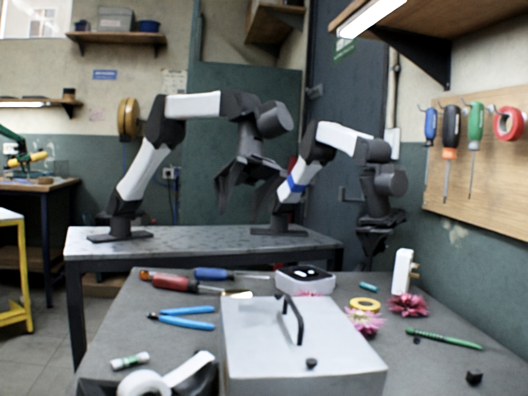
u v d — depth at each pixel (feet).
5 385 5.024
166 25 9.558
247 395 1.230
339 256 4.227
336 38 5.620
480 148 2.251
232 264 3.709
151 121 3.144
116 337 1.870
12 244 9.705
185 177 7.126
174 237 3.965
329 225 5.696
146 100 9.771
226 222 7.360
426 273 2.889
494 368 1.699
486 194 2.186
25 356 5.944
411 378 1.653
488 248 2.193
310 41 6.813
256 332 1.549
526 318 1.808
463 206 2.416
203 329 2.074
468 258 2.386
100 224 9.099
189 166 7.109
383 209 2.966
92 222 9.572
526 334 1.789
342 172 5.248
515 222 1.921
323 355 1.387
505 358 1.792
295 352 1.402
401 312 2.454
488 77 2.203
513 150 1.951
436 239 2.786
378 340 2.048
